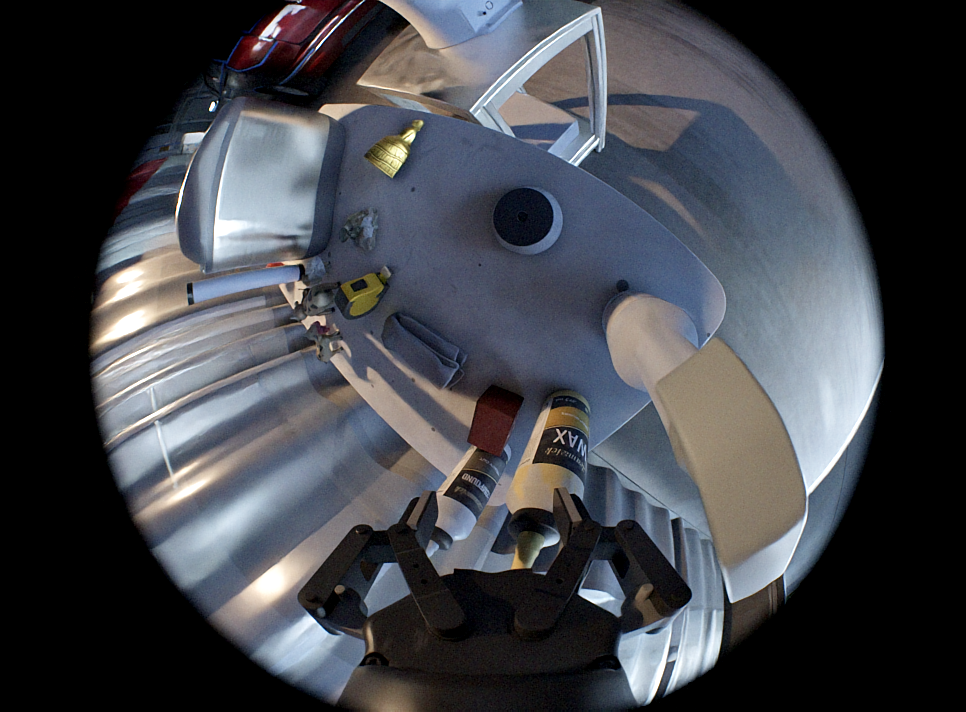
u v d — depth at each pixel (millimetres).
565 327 269
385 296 365
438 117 242
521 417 328
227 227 181
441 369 302
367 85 275
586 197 217
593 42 168
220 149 103
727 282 636
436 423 400
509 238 236
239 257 230
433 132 253
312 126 227
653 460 966
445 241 297
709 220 601
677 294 206
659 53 306
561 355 281
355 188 332
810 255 317
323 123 244
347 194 343
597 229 223
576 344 270
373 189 318
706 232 624
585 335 262
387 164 251
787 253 418
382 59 239
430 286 326
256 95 681
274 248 283
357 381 466
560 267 252
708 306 192
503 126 313
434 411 393
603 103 398
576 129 565
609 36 363
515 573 63
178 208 92
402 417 435
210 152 91
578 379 280
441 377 304
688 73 300
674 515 972
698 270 187
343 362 471
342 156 321
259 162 180
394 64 239
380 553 77
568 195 223
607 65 485
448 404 375
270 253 283
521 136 601
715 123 389
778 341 544
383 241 337
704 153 496
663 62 334
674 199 645
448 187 273
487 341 315
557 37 146
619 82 514
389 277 351
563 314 266
